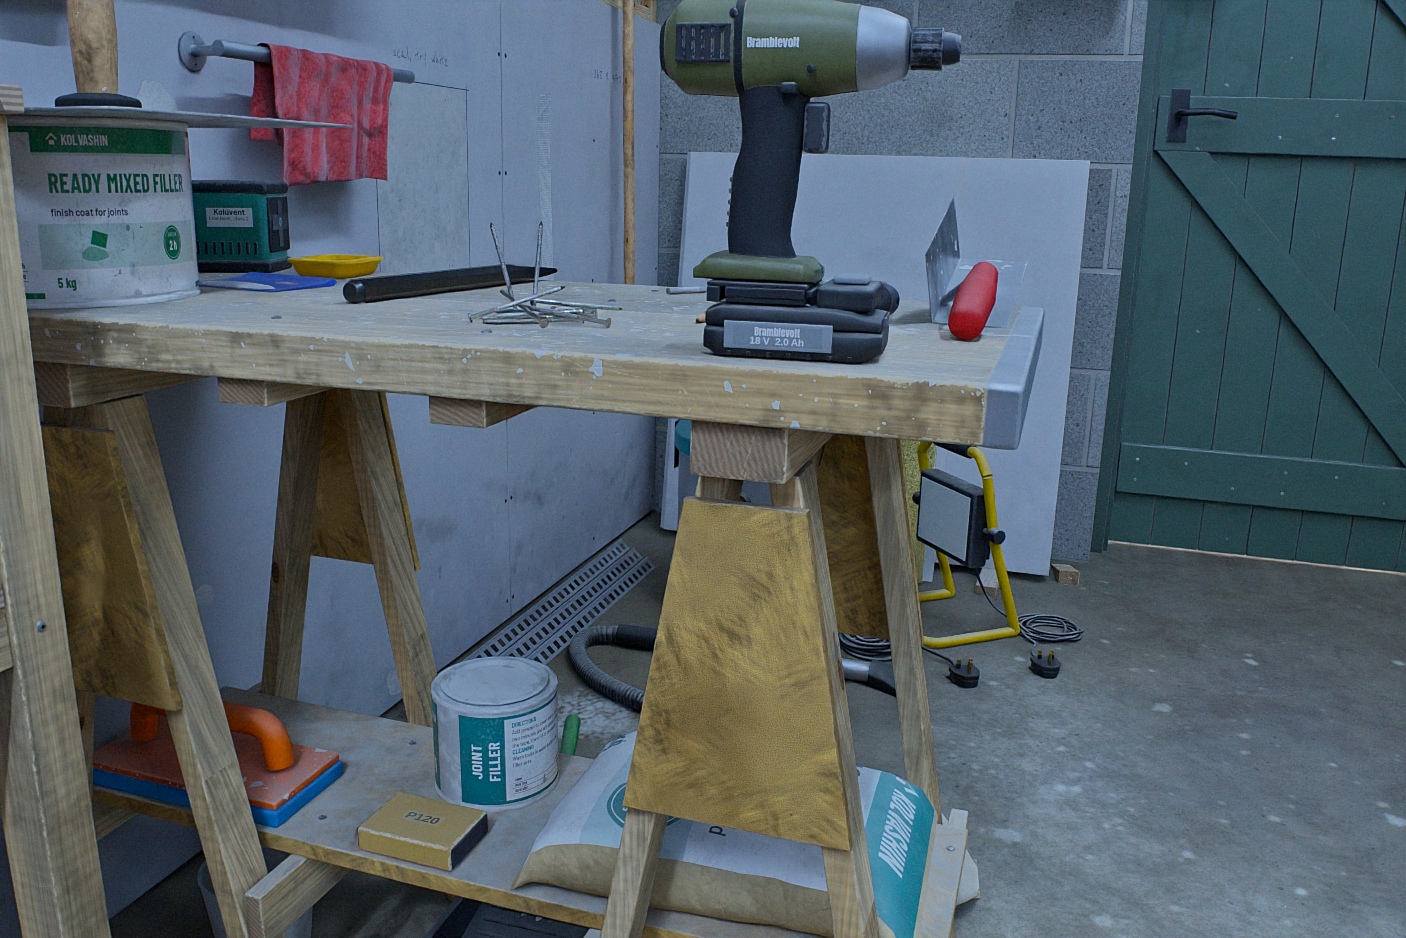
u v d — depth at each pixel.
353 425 1.215
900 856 0.944
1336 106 2.357
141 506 0.925
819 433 0.784
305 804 1.084
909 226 2.487
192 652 0.963
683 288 1.080
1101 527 2.657
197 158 1.275
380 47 1.587
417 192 1.717
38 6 1.053
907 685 1.084
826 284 0.699
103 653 0.949
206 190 1.185
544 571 2.301
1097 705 1.881
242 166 1.348
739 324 0.696
